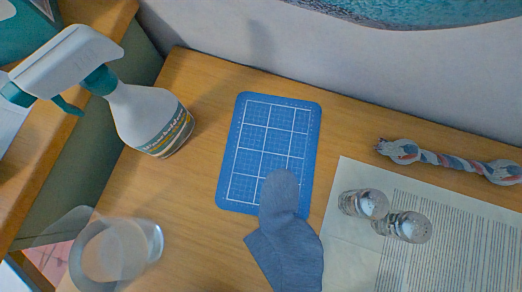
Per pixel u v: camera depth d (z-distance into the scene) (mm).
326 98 470
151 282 397
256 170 436
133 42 443
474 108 391
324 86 477
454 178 431
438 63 327
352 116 461
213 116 464
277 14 339
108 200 429
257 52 442
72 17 379
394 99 440
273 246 404
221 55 494
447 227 411
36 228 369
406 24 160
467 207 418
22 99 192
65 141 356
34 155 327
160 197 429
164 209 424
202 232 414
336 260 401
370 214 325
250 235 410
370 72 391
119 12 381
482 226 411
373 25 173
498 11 127
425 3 139
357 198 342
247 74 485
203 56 496
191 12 397
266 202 420
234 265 402
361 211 332
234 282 395
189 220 419
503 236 406
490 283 390
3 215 308
